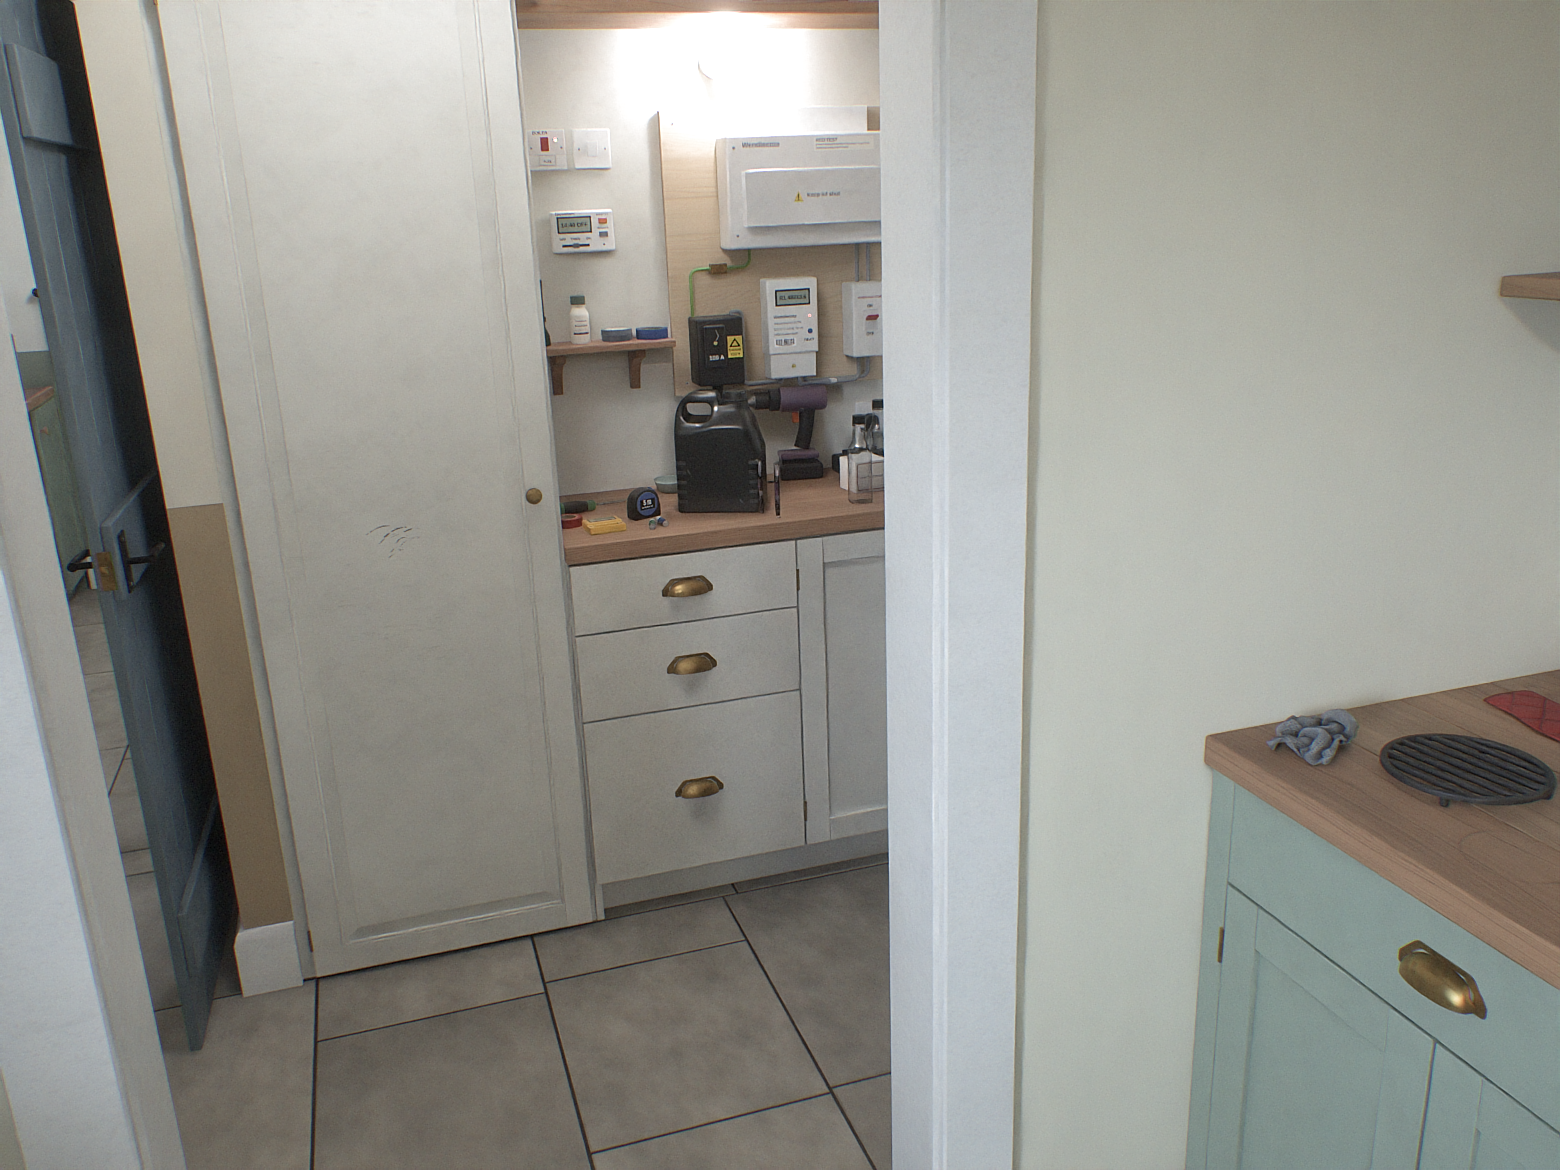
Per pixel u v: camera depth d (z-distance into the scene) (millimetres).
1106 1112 1759
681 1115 2315
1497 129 1521
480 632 2657
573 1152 2235
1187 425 1498
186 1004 2494
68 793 1220
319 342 2409
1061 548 1490
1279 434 1542
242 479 2431
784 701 2922
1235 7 1374
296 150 2310
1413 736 1559
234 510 2467
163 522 2671
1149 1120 1789
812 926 2893
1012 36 1288
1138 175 1392
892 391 1491
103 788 1350
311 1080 2447
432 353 2478
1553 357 1643
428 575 2592
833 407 3291
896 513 1526
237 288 2339
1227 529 1557
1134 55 1353
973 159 1310
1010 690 1500
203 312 2357
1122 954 1690
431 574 2593
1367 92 1453
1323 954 1491
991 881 1568
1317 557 1611
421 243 2418
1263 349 1503
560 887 2874
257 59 2252
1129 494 1499
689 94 2970
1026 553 1478
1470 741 1540
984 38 1279
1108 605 1533
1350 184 1478
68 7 2456
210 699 2545
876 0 2833
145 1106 1351
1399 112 1473
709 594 2793
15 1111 1269
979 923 1579
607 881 2906
